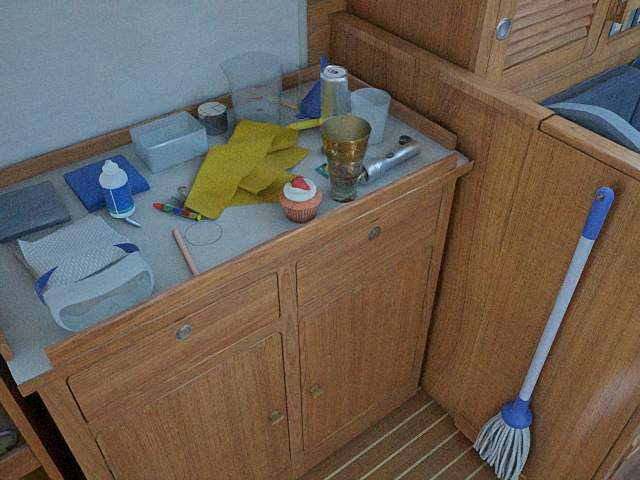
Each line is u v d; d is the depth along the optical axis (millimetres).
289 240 990
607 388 1172
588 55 1435
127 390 972
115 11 1104
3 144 1110
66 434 940
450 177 1188
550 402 1330
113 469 1065
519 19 1206
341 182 1070
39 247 1000
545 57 1321
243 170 1164
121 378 948
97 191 1101
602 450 1256
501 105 1097
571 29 1331
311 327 1214
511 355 1374
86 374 896
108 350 866
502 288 1305
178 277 957
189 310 926
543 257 1169
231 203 1100
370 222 1140
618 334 1095
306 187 1027
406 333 1508
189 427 1140
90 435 977
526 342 1313
